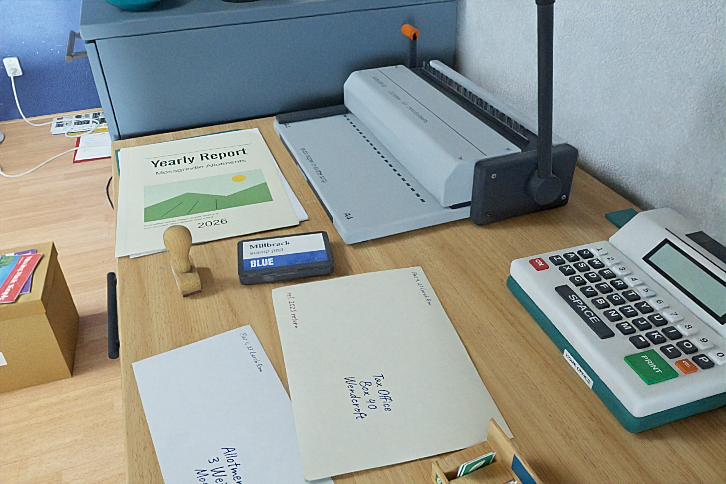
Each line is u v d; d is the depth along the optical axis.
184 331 0.563
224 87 0.975
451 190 0.680
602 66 0.767
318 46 0.995
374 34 1.019
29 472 1.420
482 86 1.055
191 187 0.791
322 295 0.597
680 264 0.543
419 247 0.671
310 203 0.757
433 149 0.705
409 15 1.023
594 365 0.477
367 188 0.742
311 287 0.608
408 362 0.519
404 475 0.431
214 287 0.618
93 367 1.703
